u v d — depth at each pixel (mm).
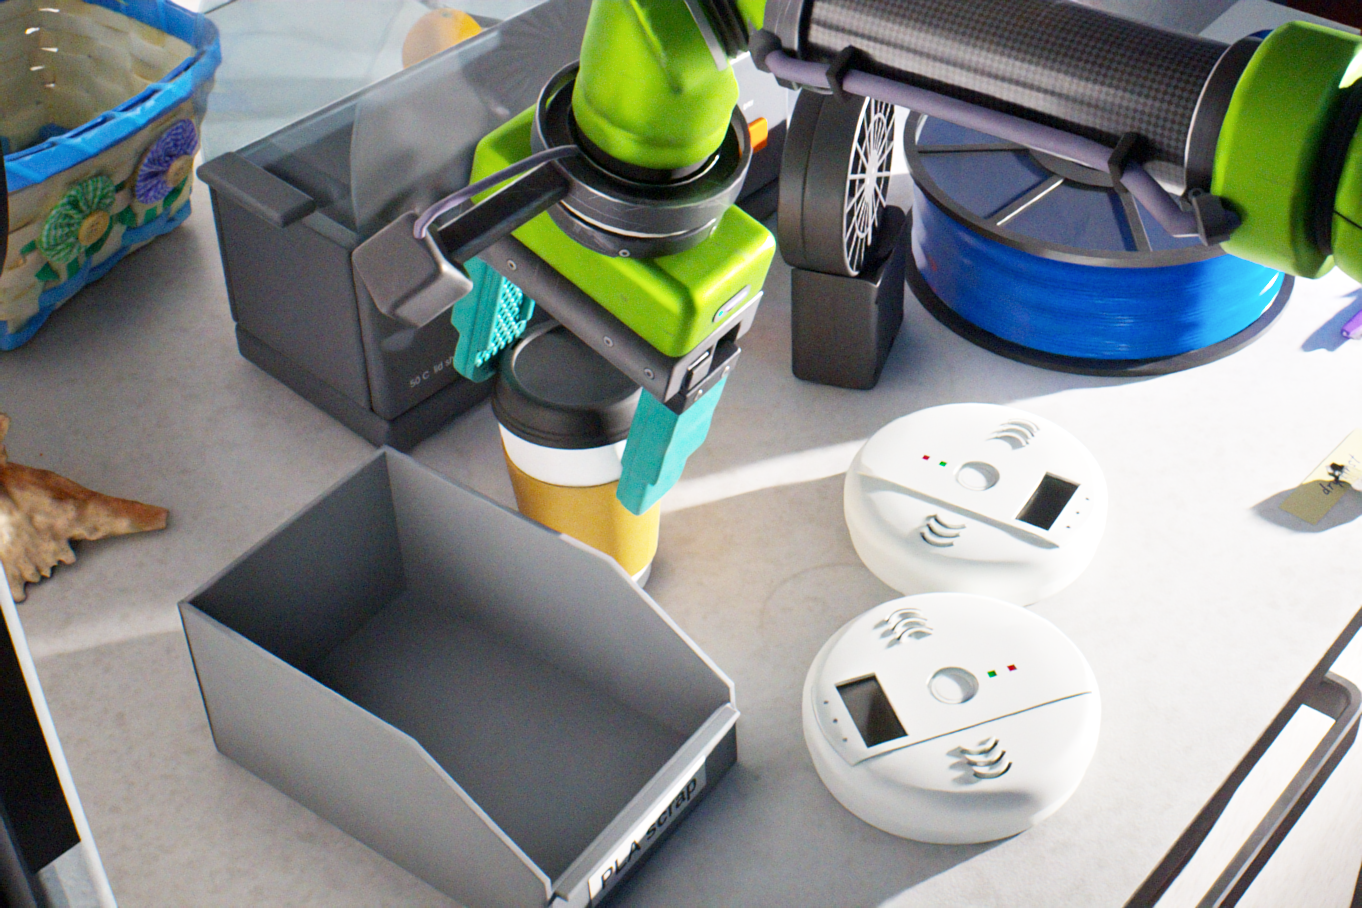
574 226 597
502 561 688
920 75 510
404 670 691
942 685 681
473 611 712
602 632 675
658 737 675
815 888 626
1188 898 887
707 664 653
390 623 711
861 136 831
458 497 685
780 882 627
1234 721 707
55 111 953
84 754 640
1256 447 852
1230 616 757
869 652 692
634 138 580
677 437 654
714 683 655
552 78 610
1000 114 495
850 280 841
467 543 695
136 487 768
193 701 669
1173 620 753
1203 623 753
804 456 827
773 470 817
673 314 601
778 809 655
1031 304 889
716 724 646
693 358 625
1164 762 687
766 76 941
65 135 797
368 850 620
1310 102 452
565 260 618
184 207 927
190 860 606
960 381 881
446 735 665
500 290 667
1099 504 778
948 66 505
